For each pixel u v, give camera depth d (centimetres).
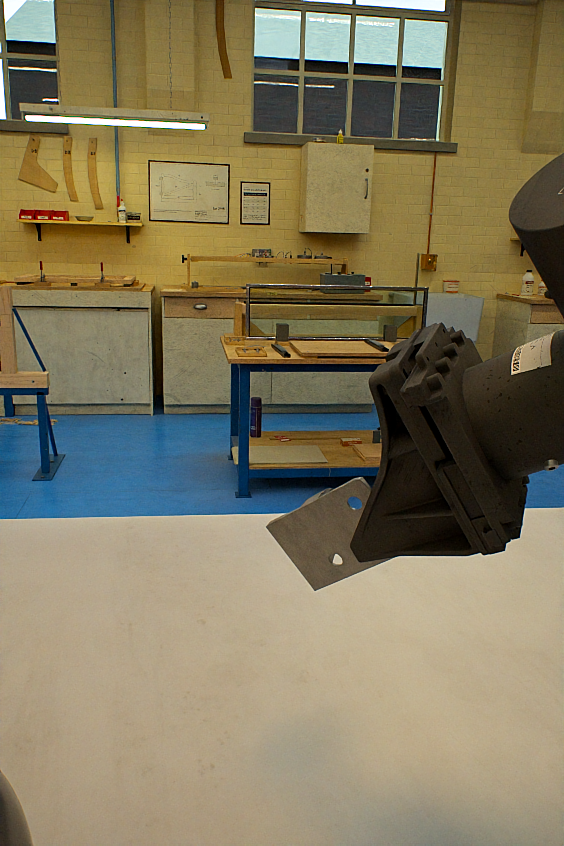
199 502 347.2
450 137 558.6
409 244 575.3
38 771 46.6
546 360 29.7
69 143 520.1
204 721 51.9
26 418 495.2
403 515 35.9
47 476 375.8
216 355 507.1
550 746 50.3
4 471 384.1
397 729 51.6
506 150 566.3
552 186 25.9
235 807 44.1
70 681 56.1
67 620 64.9
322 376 522.1
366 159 524.3
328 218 531.7
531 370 30.0
